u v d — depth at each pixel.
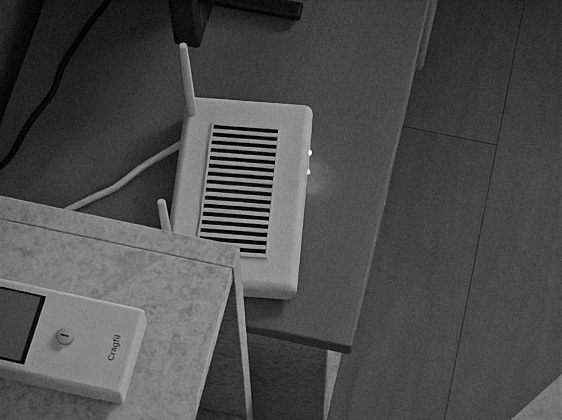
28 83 1.395
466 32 1.947
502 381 1.734
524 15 1.959
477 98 1.903
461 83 1.913
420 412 1.718
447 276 1.793
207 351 0.968
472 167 1.859
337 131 1.370
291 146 1.325
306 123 1.337
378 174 1.350
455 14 1.960
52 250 1.001
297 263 1.279
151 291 0.987
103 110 1.382
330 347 1.286
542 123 1.886
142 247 1.001
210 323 0.977
